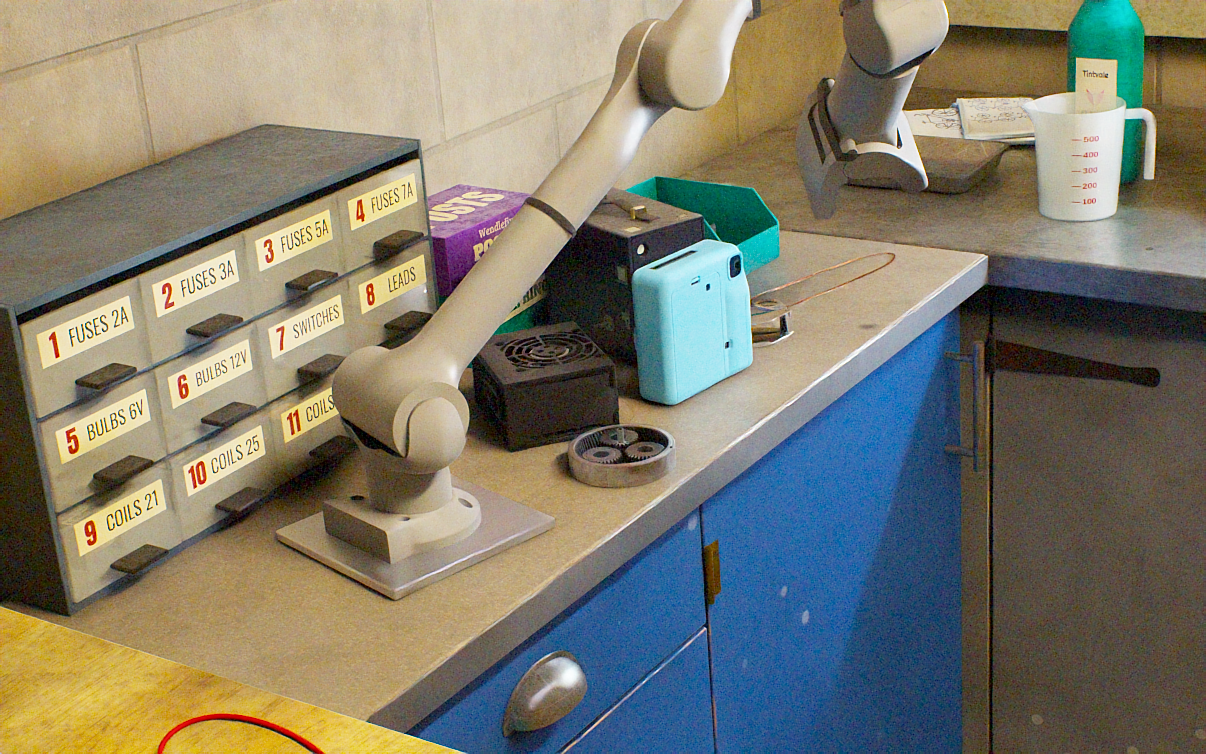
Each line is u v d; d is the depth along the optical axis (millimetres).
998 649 2302
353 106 1924
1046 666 2273
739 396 1759
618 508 1561
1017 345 2142
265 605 1451
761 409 1727
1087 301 2079
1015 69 2694
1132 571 2165
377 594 1454
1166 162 2342
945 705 2242
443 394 1460
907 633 2115
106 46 1648
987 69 2717
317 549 1511
